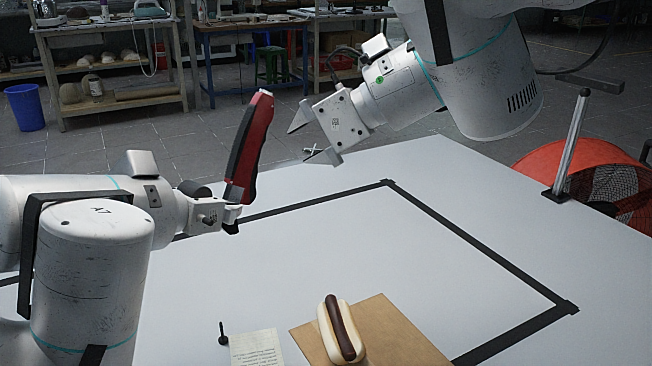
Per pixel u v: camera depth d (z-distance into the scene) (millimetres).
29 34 5131
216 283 911
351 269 957
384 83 543
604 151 1488
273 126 3798
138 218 411
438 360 736
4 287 884
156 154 3253
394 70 540
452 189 1288
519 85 435
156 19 3670
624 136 3707
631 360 735
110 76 5351
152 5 5548
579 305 858
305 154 3274
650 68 6236
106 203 425
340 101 588
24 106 3552
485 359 741
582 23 8865
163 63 5610
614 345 765
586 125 3938
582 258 995
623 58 6840
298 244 1037
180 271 943
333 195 1249
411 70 531
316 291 893
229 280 920
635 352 750
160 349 754
